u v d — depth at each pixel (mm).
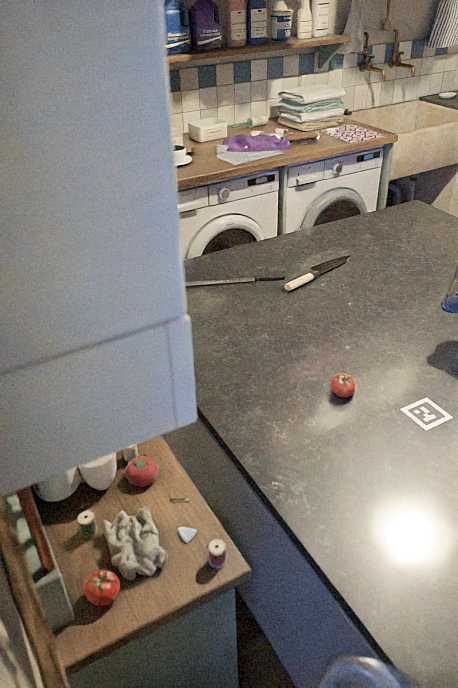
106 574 978
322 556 984
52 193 550
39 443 687
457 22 3385
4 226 543
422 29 3448
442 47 3436
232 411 1293
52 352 635
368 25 3254
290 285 1705
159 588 1002
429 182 3687
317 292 1718
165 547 1070
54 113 516
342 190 2950
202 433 2138
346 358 1445
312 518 1049
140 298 657
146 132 566
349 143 2799
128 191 587
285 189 2781
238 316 1619
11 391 634
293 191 2836
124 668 982
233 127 2999
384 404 1300
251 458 1174
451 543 999
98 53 510
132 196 592
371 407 1293
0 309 581
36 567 900
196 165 2579
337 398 1321
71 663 903
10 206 537
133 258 628
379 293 1705
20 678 609
